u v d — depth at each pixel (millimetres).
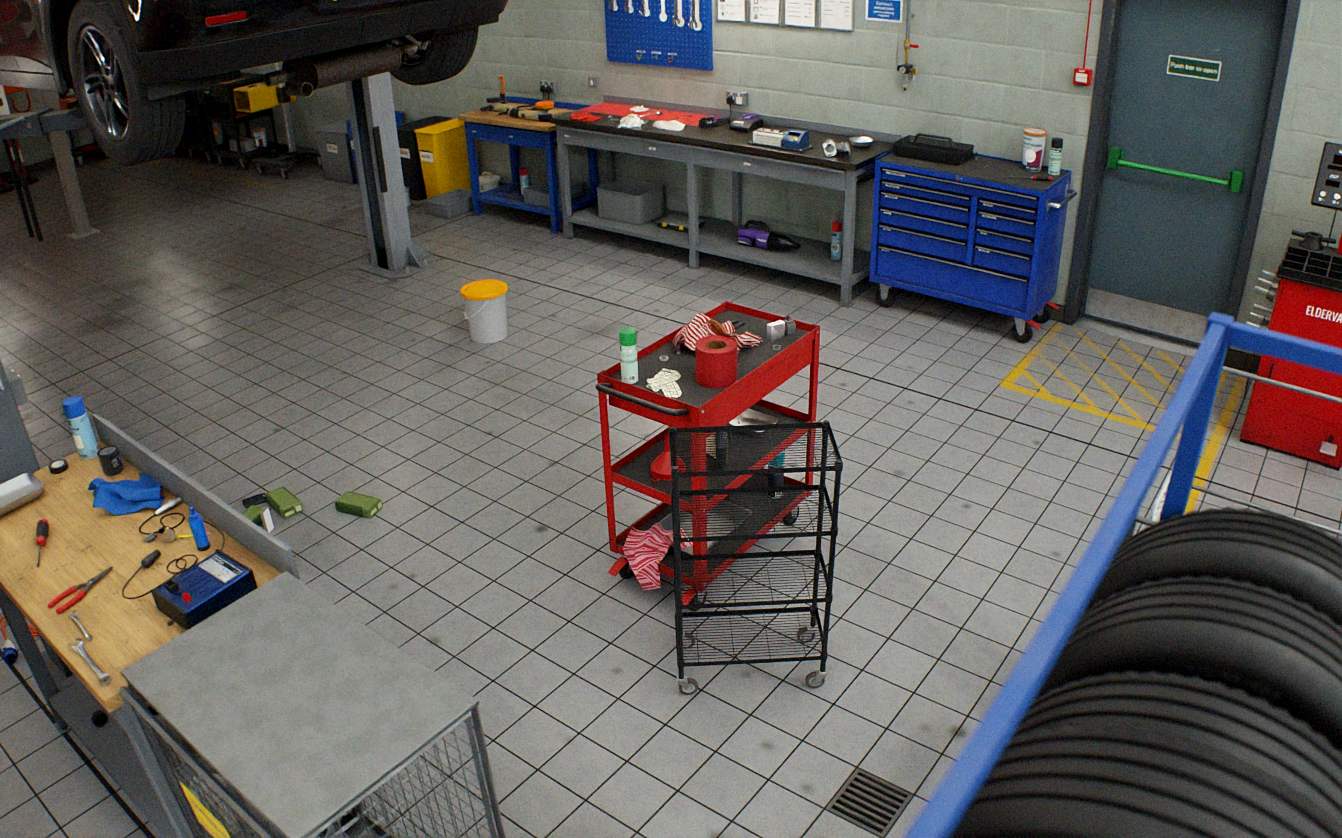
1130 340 5482
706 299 6160
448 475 4490
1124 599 1494
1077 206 5370
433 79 4645
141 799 2662
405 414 5010
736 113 6554
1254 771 1007
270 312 6305
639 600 3685
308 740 1861
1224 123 4793
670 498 3412
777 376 3520
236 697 1964
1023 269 5257
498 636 3530
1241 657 1272
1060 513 4038
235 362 5654
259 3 3200
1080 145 5212
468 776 2959
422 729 1888
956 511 4091
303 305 6378
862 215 6300
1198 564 1501
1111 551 1037
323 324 6081
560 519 4160
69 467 2903
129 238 7986
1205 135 4883
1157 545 1587
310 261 7134
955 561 3799
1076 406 4829
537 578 3819
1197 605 1374
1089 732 1132
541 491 4351
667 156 6377
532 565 3891
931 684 3226
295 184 9112
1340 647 1281
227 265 7185
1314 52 4250
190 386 5402
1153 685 1244
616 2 6792
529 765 2996
